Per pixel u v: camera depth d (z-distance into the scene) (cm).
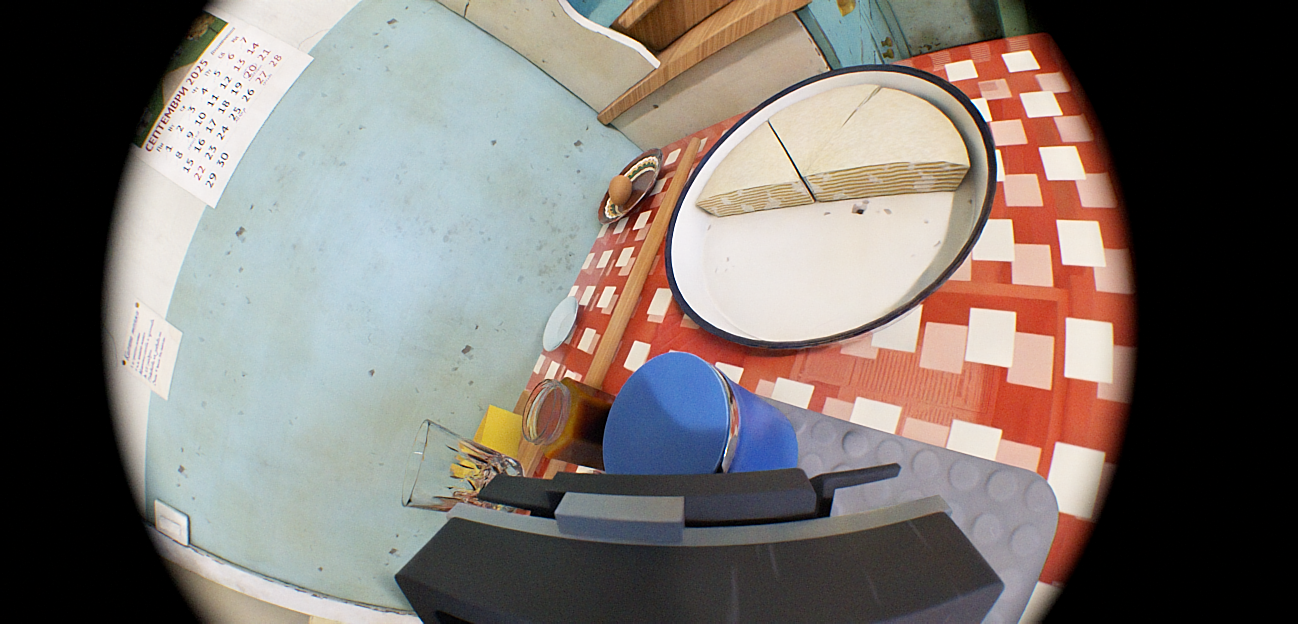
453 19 43.8
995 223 13.2
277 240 34.9
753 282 28.7
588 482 6.2
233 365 31.6
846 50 32.0
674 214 36.5
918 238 17.7
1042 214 13.6
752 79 40.2
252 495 32.3
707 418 14.3
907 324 16.9
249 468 32.5
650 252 42.5
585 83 54.9
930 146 15.7
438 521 52.4
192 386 26.6
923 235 17.4
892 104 19.1
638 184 57.9
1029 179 12.6
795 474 5.4
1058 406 9.1
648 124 60.1
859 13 39.0
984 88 16.2
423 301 49.5
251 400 33.5
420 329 49.6
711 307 30.5
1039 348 10.6
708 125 53.8
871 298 19.4
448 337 52.3
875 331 17.7
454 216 50.8
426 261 49.1
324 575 38.8
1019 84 12.9
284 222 35.2
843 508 15.2
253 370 33.8
